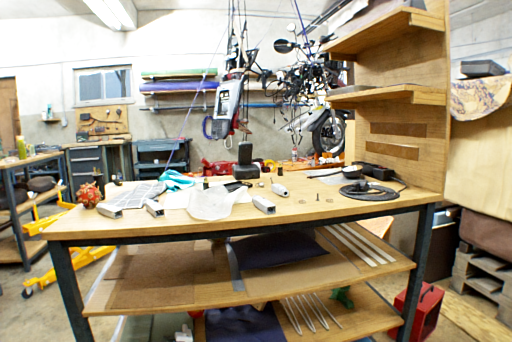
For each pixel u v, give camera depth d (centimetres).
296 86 277.3
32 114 355.3
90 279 169.6
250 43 409.4
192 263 85.9
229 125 245.1
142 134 398.9
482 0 253.6
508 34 335.1
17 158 196.4
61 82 357.9
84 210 67.4
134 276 76.8
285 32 417.5
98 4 251.4
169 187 87.3
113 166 387.9
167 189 86.1
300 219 64.1
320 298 100.8
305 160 333.7
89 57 361.4
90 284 163.5
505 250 109.2
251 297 68.2
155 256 90.1
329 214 65.5
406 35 80.6
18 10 303.2
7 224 219.7
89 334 60.4
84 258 182.4
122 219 61.1
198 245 99.9
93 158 343.0
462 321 115.5
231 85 244.4
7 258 167.5
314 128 306.2
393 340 112.7
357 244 95.1
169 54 385.8
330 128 316.1
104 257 202.8
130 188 92.2
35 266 180.0
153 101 394.1
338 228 111.0
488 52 365.8
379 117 101.4
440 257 151.7
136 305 63.1
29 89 348.0
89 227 55.5
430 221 75.2
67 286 55.8
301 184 92.7
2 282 156.0
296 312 93.4
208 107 392.8
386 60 93.0
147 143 359.2
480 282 126.8
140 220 60.7
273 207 65.2
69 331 119.0
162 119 401.7
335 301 98.1
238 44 248.8
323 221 67.7
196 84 380.4
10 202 160.6
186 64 395.1
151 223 58.8
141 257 89.0
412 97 66.7
